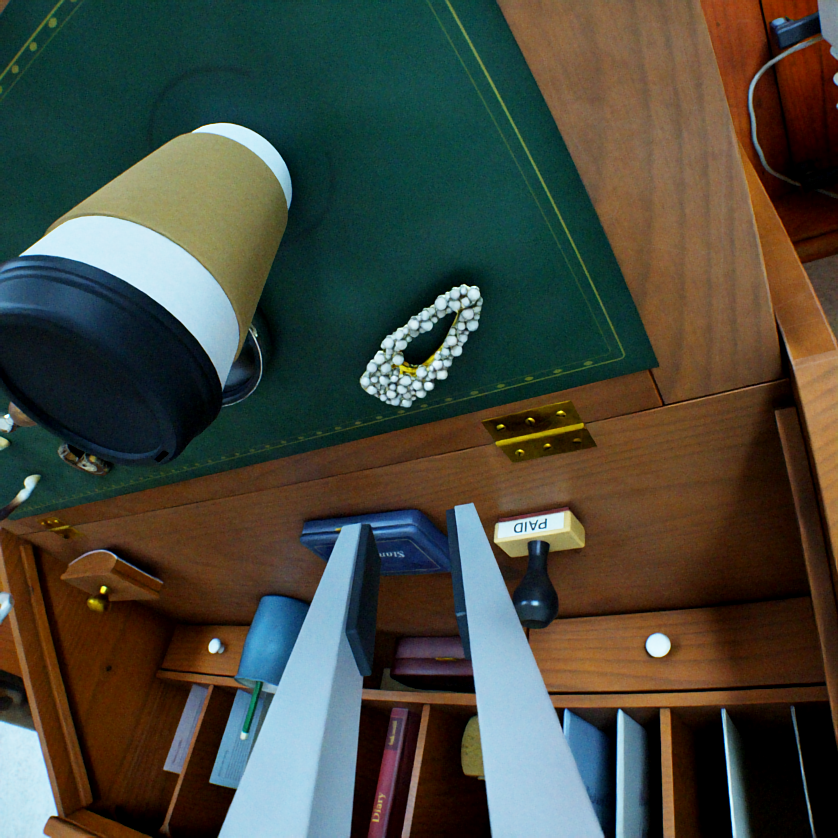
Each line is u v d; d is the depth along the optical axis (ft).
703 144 0.536
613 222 0.625
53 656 1.929
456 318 0.739
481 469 1.052
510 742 0.202
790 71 2.477
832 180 2.604
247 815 0.189
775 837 1.361
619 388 0.829
